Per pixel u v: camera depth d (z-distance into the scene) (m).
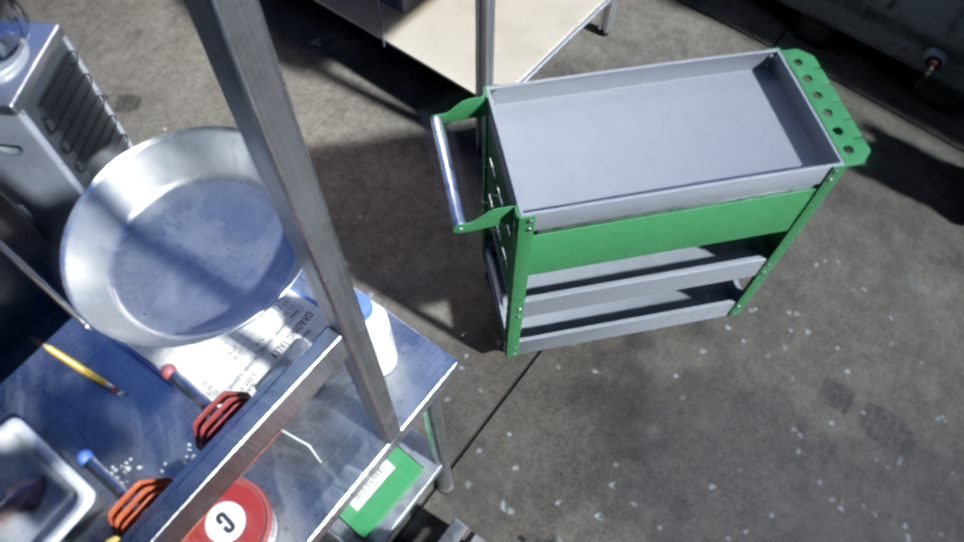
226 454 0.604
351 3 2.396
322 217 0.509
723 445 1.904
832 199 2.328
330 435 1.003
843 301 2.136
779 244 1.664
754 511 1.818
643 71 1.534
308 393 0.671
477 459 1.867
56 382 1.027
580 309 2.011
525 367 2.002
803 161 1.475
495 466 1.859
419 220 2.239
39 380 1.027
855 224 2.280
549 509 1.808
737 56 1.551
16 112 1.425
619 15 2.742
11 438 0.965
